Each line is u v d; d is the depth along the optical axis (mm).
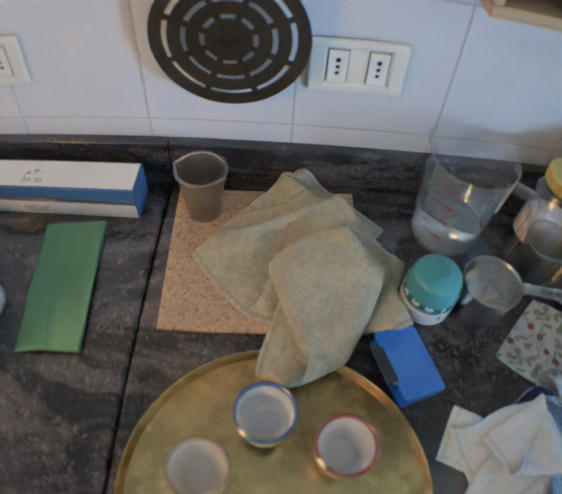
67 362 512
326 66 564
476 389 513
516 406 487
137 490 428
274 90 560
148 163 679
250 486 438
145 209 662
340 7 502
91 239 614
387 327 531
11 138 652
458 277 526
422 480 445
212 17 517
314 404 495
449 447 469
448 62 548
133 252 614
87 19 517
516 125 615
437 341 552
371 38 531
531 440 457
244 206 668
